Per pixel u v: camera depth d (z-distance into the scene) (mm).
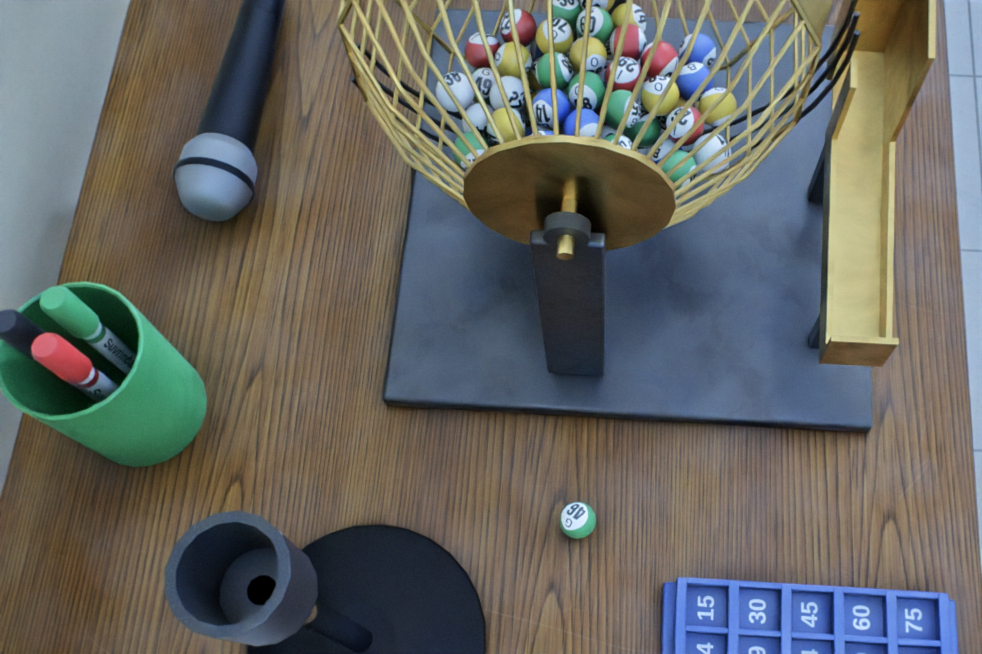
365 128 717
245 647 599
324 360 659
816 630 592
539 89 589
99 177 706
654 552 616
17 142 719
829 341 528
